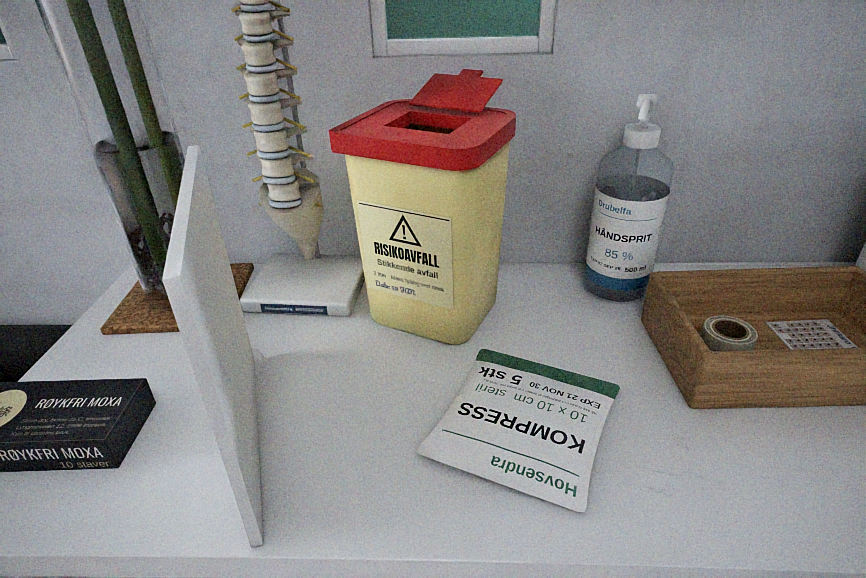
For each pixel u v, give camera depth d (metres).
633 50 0.556
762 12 0.535
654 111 0.587
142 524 0.396
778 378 0.456
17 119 0.617
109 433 0.428
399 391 0.501
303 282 0.625
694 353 0.462
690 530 0.382
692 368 0.466
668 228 0.657
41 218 0.681
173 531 0.391
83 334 0.585
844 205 0.635
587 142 0.606
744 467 0.424
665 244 0.669
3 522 0.402
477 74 0.548
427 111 0.523
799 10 0.533
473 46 0.570
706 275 0.547
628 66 0.564
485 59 0.565
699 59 0.559
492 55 0.567
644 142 0.528
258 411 0.485
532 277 0.656
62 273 0.722
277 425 0.471
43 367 0.542
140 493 0.418
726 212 0.644
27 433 0.431
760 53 0.554
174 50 0.572
